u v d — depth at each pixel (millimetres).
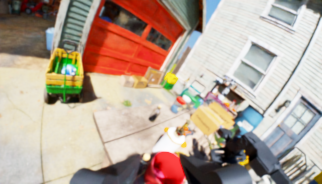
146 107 581
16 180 236
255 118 1756
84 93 1359
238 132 816
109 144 282
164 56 3223
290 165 1257
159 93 2943
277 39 1739
